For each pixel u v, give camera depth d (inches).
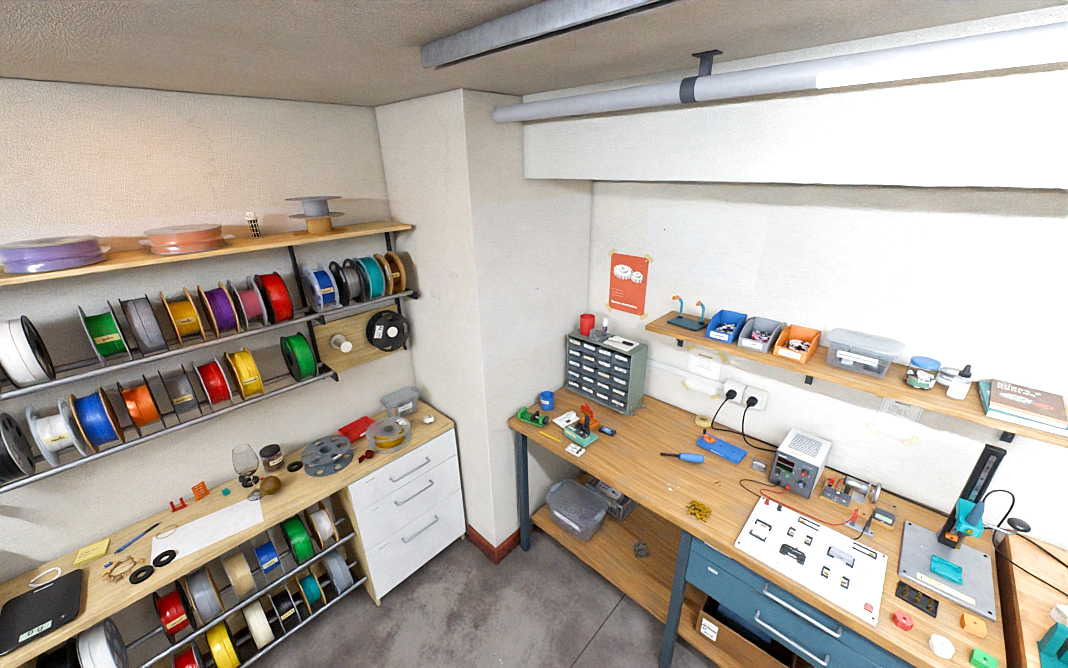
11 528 51.39
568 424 75.56
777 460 59.63
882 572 47.29
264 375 68.17
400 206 73.39
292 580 79.60
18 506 51.34
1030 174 30.86
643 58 40.24
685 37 33.52
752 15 28.62
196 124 54.27
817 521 54.81
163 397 59.13
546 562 88.55
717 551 54.36
